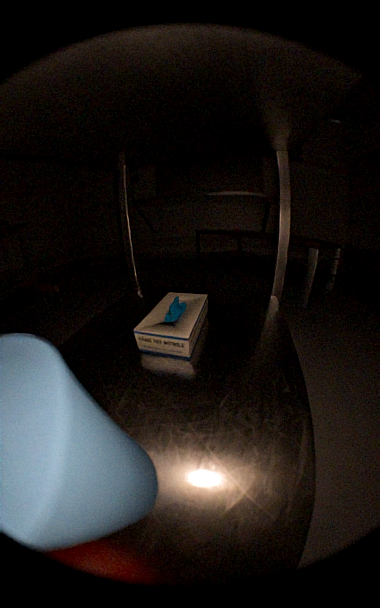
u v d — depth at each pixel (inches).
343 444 8.99
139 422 8.70
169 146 14.73
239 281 55.37
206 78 2.95
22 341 3.82
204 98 5.37
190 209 76.06
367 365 17.87
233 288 49.91
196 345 15.60
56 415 1.99
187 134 11.78
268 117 6.90
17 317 38.80
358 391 14.49
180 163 62.71
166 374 12.54
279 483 4.29
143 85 3.36
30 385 2.44
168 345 13.72
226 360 13.62
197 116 8.15
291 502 2.93
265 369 12.26
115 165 18.50
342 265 67.21
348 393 14.87
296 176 53.32
